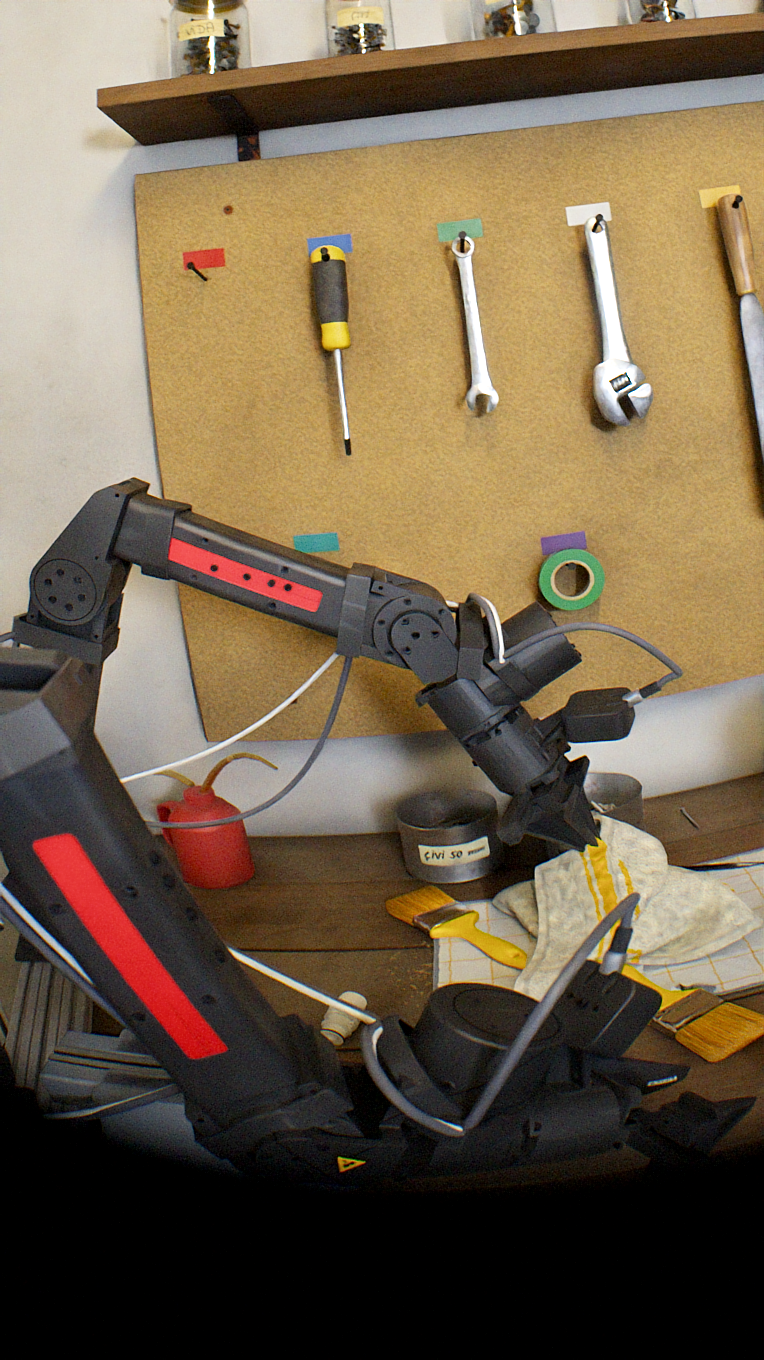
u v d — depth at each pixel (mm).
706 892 546
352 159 967
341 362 876
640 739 856
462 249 935
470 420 906
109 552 602
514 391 913
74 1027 401
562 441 902
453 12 1046
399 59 873
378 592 622
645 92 1028
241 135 1001
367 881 708
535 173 966
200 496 881
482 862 706
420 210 955
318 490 886
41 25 1038
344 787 838
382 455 896
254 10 1044
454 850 701
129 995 218
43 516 904
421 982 518
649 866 569
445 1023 254
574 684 840
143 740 844
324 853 772
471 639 616
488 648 627
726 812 760
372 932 604
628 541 878
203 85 865
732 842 691
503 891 634
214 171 962
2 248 974
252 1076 216
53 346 950
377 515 881
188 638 844
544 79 960
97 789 250
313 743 851
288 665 840
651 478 893
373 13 928
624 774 783
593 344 925
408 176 964
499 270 942
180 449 893
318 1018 466
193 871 690
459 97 984
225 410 903
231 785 834
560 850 709
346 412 859
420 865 706
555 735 595
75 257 974
